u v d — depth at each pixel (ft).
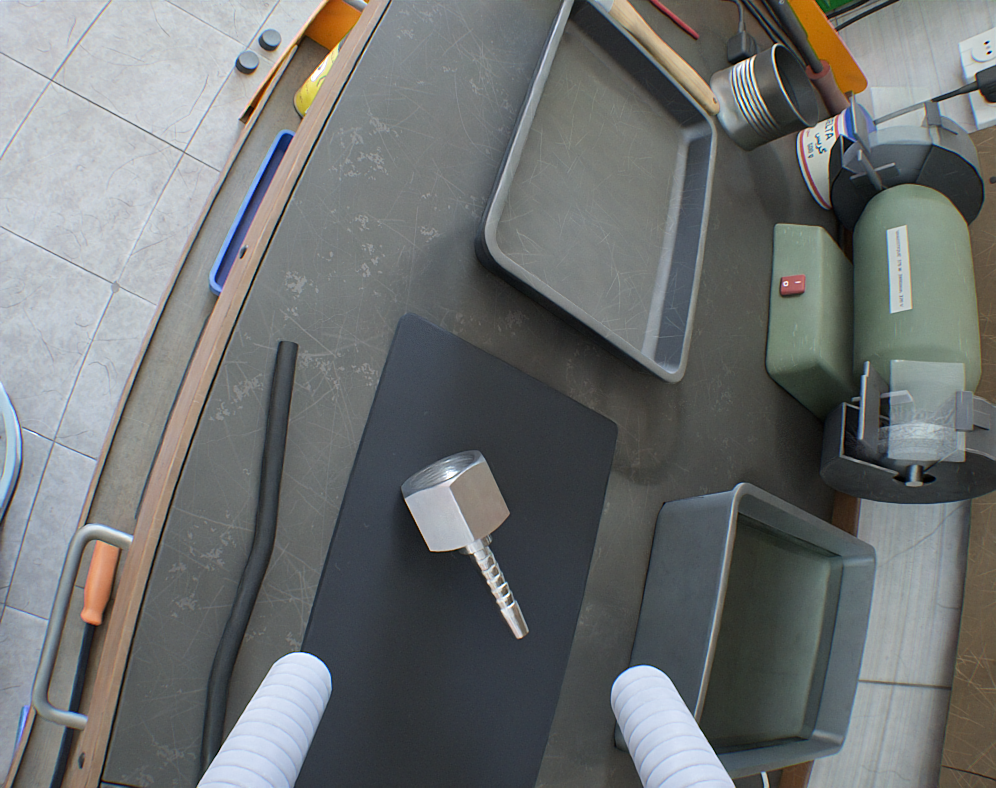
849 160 1.882
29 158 2.995
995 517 1.538
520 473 1.219
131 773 0.731
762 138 1.907
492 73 1.330
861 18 2.561
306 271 1.023
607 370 1.421
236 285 0.959
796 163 2.240
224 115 3.779
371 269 1.097
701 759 0.376
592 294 1.404
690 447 1.575
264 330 0.969
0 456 2.147
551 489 1.261
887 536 1.918
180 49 3.611
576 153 1.437
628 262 1.494
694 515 1.361
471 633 1.107
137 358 2.512
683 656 1.235
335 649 0.951
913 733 1.540
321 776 0.894
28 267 2.970
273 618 0.914
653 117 1.653
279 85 3.090
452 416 1.143
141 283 3.380
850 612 1.747
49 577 2.843
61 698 2.103
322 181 1.058
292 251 1.012
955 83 2.252
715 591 1.222
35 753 1.993
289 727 0.407
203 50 3.710
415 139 1.186
